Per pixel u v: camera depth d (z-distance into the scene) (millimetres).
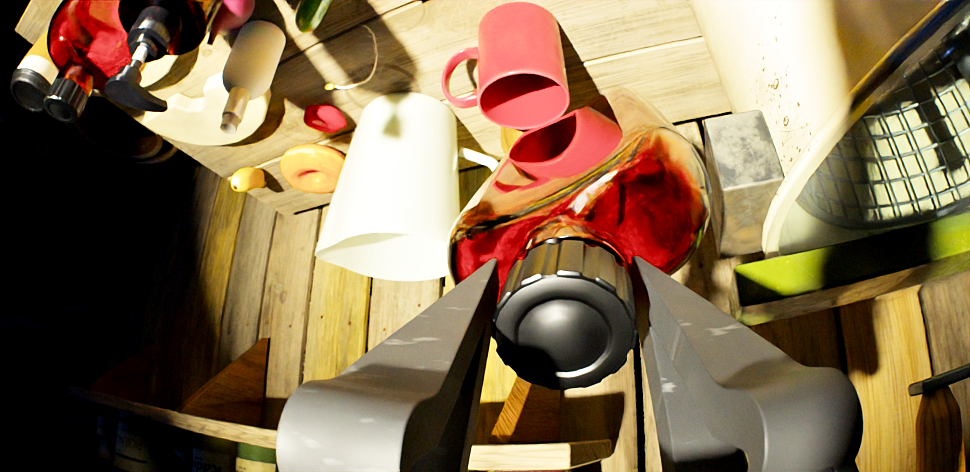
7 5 751
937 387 122
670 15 432
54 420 1135
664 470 95
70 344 1233
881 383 384
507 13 422
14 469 1257
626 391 525
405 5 440
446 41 481
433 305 106
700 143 606
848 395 55
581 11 439
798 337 456
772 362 74
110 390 794
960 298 360
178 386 859
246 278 881
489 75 402
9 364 1654
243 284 879
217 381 653
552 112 448
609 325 98
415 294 700
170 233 1100
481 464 357
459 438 99
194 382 839
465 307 105
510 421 411
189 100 530
